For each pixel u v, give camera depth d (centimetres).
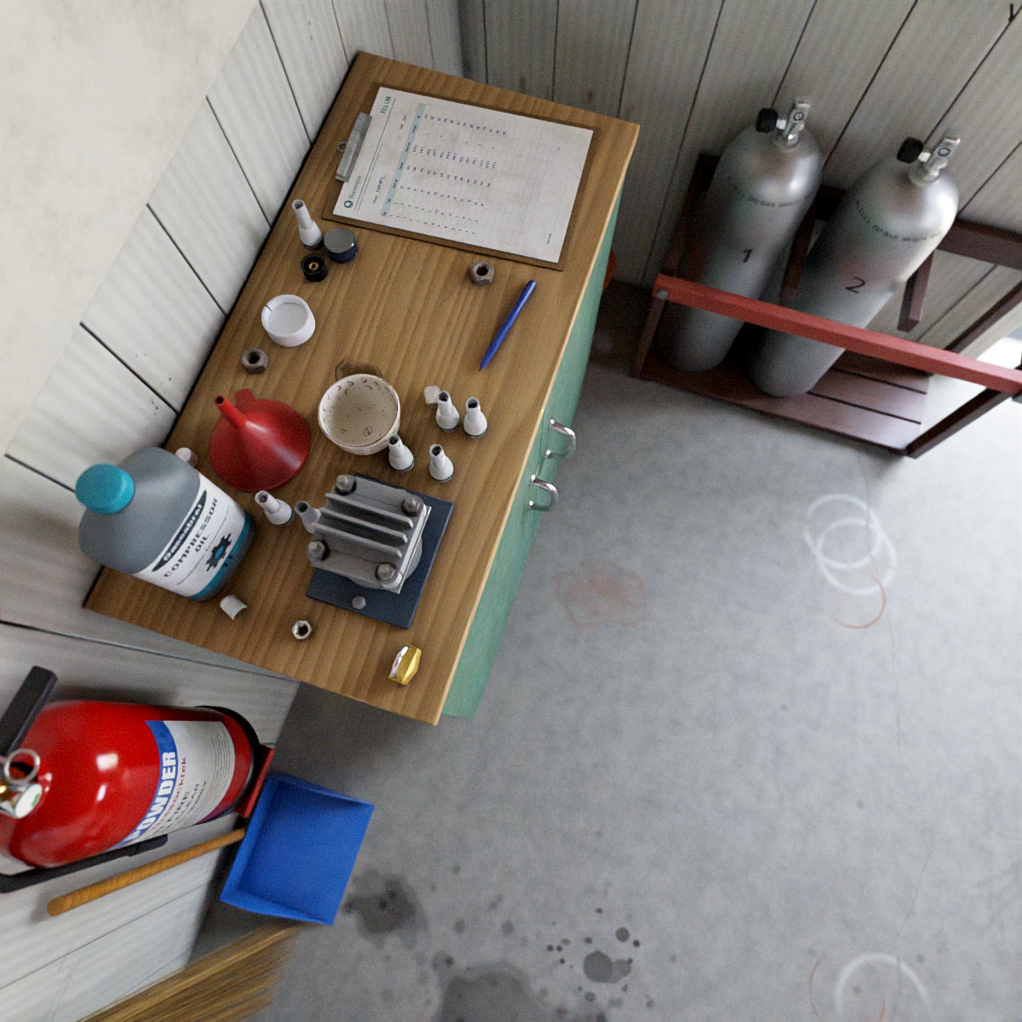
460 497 83.1
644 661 166.2
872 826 156.5
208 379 87.3
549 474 148.5
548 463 134.8
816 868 154.1
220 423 83.2
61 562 74.5
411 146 96.7
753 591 171.0
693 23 123.6
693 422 183.4
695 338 168.4
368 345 88.7
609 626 168.5
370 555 71.6
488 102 99.4
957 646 167.5
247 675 132.3
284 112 89.3
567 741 161.2
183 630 78.7
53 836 63.6
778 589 171.2
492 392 86.9
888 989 147.9
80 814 64.3
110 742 67.5
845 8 114.1
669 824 156.4
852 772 159.6
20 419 61.3
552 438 124.9
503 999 147.0
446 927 150.6
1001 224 141.6
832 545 174.3
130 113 63.0
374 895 152.3
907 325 139.3
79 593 78.8
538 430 94.8
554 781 158.8
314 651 78.1
